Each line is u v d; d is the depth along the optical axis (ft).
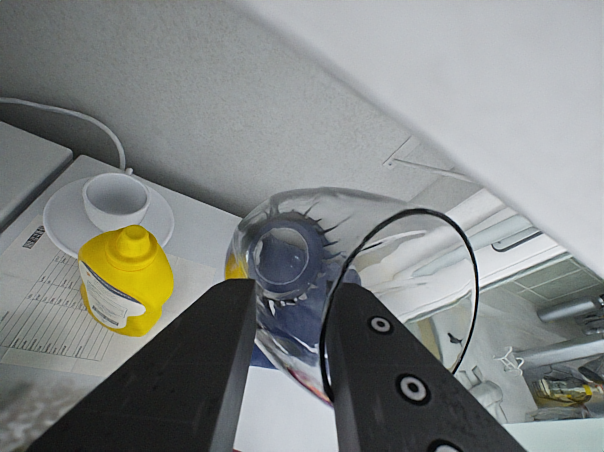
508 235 1.446
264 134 1.588
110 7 1.132
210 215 1.641
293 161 1.732
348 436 0.194
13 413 0.800
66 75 1.354
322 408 1.344
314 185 1.883
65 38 1.225
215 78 1.351
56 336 0.956
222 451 0.188
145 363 0.211
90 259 0.740
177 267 1.347
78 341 0.982
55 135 1.629
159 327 1.155
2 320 0.901
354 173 1.790
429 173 1.769
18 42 1.239
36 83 1.387
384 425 0.175
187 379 0.199
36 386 0.861
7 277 0.970
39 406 0.840
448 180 1.716
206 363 0.213
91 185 1.114
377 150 1.648
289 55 1.262
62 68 1.328
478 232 1.552
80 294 1.066
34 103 1.375
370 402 0.189
